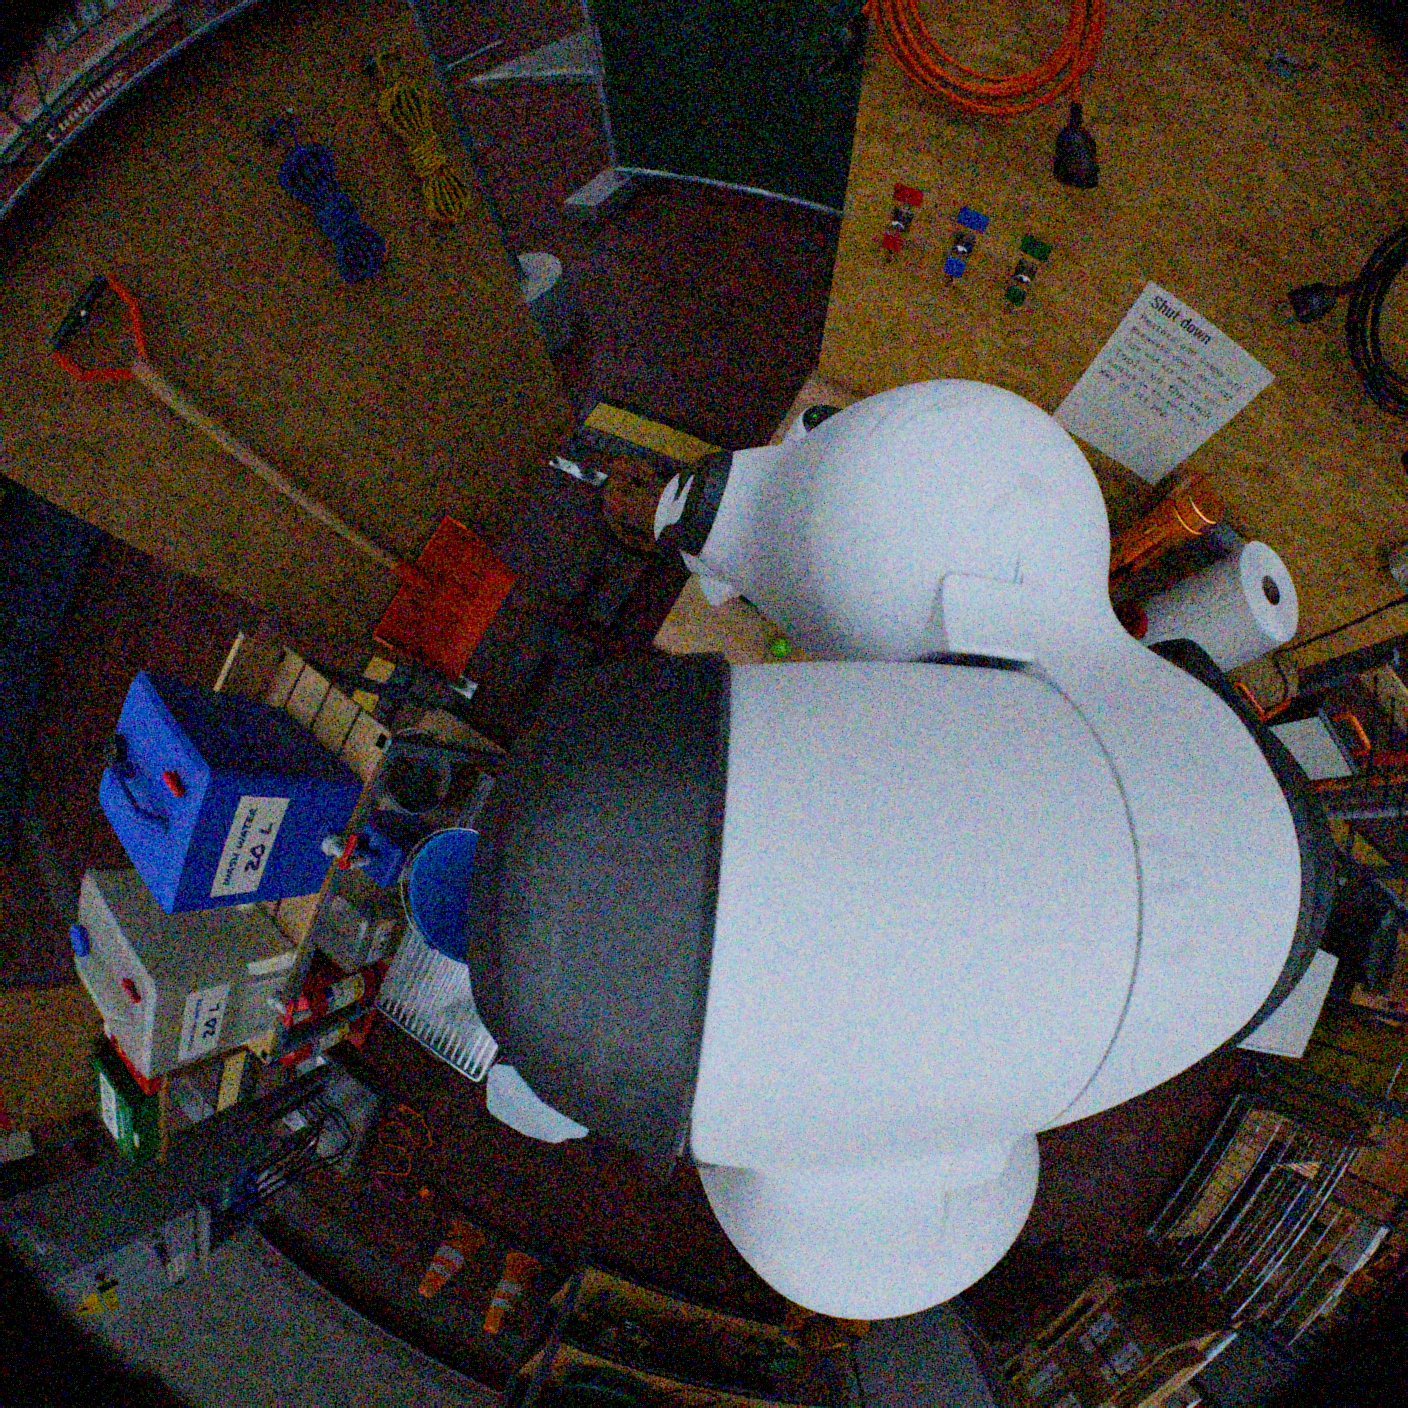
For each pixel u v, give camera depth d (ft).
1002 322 1.899
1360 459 1.079
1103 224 1.207
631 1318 3.282
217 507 2.028
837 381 2.834
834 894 0.204
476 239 2.659
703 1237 3.920
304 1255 3.427
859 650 0.433
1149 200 1.001
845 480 0.392
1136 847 0.206
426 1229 3.858
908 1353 2.369
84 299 0.745
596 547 5.594
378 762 2.723
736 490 0.818
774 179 6.108
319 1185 3.928
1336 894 4.187
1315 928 0.194
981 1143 0.206
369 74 1.225
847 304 2.272
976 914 0.195
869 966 0.191
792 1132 0.197
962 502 0.348
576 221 7.380
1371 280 0.481
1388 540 1.177
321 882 2.506
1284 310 0.941
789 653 2.484
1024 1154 0.290
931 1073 0.181
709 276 6.822
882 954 0.192
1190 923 0.188
